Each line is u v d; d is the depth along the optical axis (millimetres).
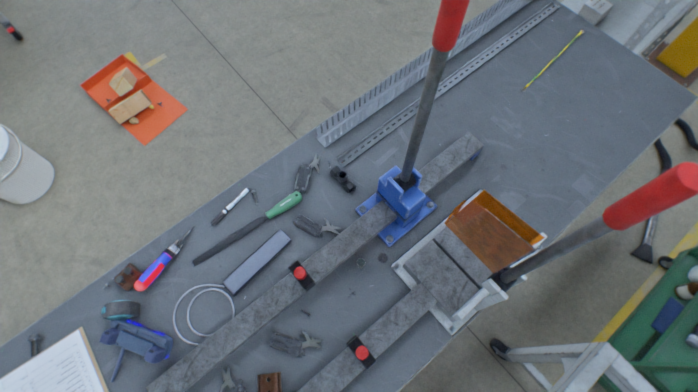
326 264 949
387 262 1010
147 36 2494
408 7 2563
